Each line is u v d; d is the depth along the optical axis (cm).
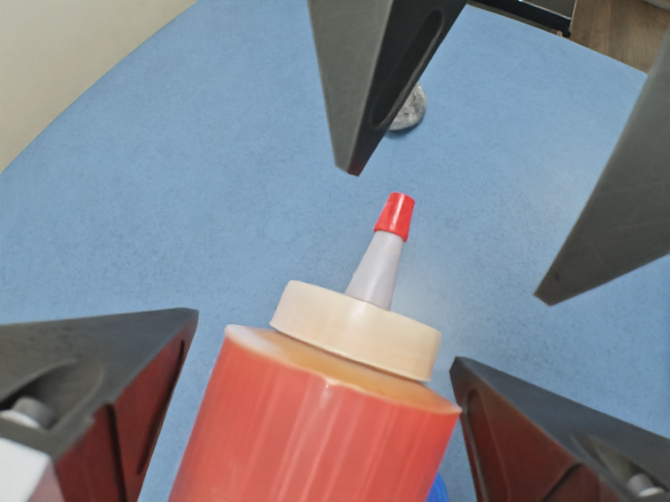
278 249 38.1
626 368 31.8
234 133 45.7
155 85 50.7
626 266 6.0
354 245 38.3
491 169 43.0
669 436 28.4
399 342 8.5
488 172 42.8
